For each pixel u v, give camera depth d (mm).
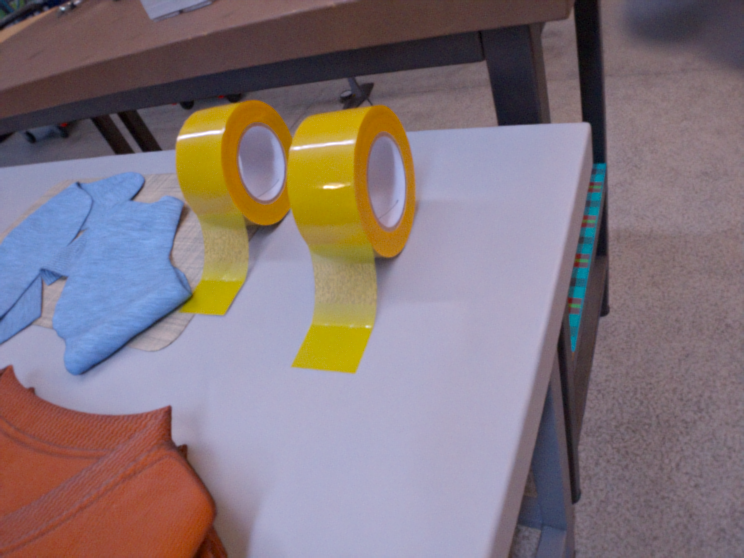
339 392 243
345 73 429
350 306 274
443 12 329
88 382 304
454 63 387
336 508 203
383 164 302
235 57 418
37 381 320
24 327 371
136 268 366
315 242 272
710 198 1319
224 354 285
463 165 342
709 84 1673
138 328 310
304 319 285
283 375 261
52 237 454
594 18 722
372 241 263
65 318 355
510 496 195
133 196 467
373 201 309
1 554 193
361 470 211
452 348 241
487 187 318
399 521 192
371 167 306
